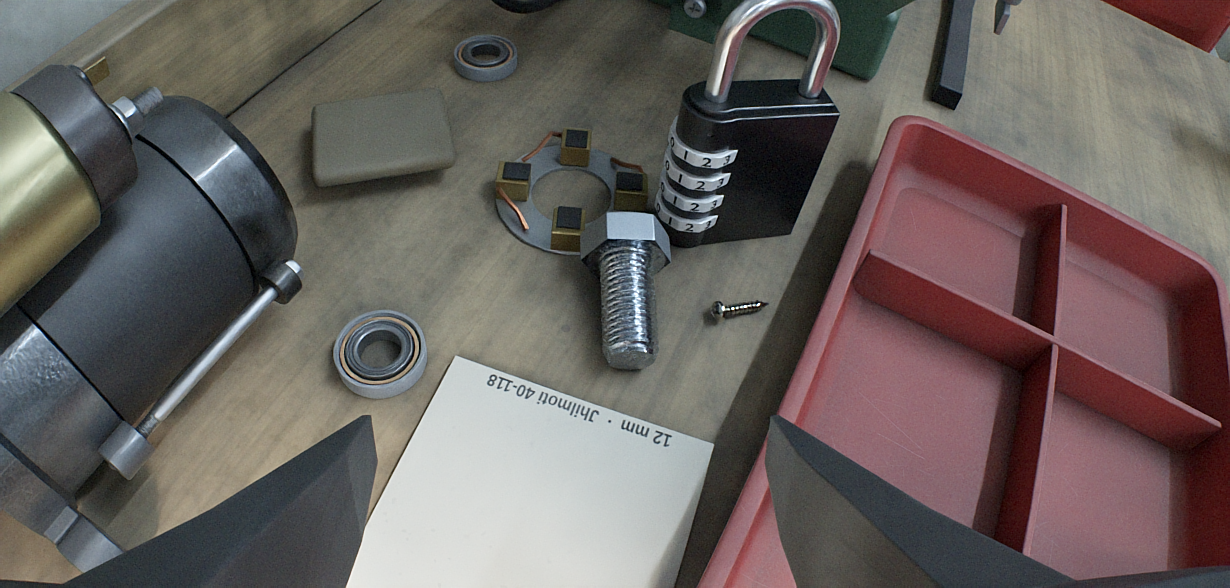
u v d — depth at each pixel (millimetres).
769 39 377
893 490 94
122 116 154
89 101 144
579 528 204
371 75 335
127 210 179
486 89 334
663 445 223
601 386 239
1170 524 213
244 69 304
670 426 232
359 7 361
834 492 96
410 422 224
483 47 348
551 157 305
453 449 216
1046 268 274
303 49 336
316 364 234
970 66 394
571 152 297
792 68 369
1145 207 331
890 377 247
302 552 91
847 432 232
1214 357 240
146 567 70
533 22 374
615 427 226
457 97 329
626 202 285
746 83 243
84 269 168
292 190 283
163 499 197
